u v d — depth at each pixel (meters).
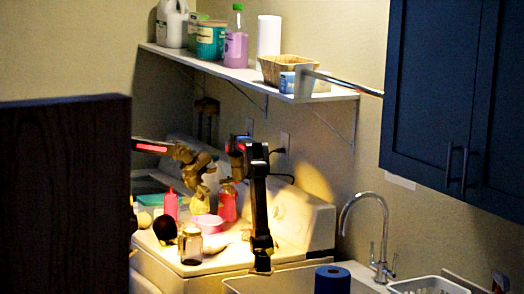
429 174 3.439
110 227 1.328
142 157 5.503
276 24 4.651
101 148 1.297
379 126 4.203
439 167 3.407
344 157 4.427
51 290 1.298
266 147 4.113
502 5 3.111
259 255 4.064
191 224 4.628
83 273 1.319
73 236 1.300
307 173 4.681
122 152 1.316
